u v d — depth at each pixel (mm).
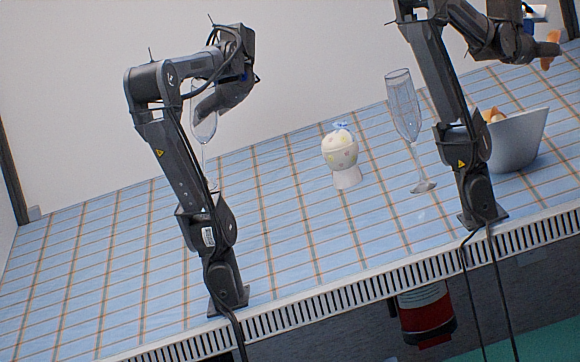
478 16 3184
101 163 4191
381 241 3228
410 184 3499
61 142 4175
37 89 4144
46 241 3977
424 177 3513
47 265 3790
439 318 4487
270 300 3120
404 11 3070
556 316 4680
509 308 4667
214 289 3128
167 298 3316
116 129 4175
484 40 3214
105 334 3235
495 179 3356
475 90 4013
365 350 4668
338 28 4152
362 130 4001
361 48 4166
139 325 3221
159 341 3115
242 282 3263
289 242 3398
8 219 4078
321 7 4139
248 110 4183
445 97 3083
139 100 3028
